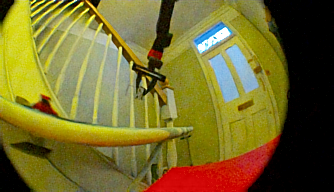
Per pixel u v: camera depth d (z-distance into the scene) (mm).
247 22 758
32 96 278
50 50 1099
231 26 1063
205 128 1271
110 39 736
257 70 687
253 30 685
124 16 1631
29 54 301
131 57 787
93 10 754
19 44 250
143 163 1319
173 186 70
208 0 1118
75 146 331
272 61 444
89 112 1214
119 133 108
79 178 259
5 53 166
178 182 77
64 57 1237
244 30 850
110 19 1659
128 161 1209
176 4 1364
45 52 1033
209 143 1119
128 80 1847
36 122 56
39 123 58
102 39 1853
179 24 1773
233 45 1088
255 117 637
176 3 1345
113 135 102
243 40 886
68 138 73
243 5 586
